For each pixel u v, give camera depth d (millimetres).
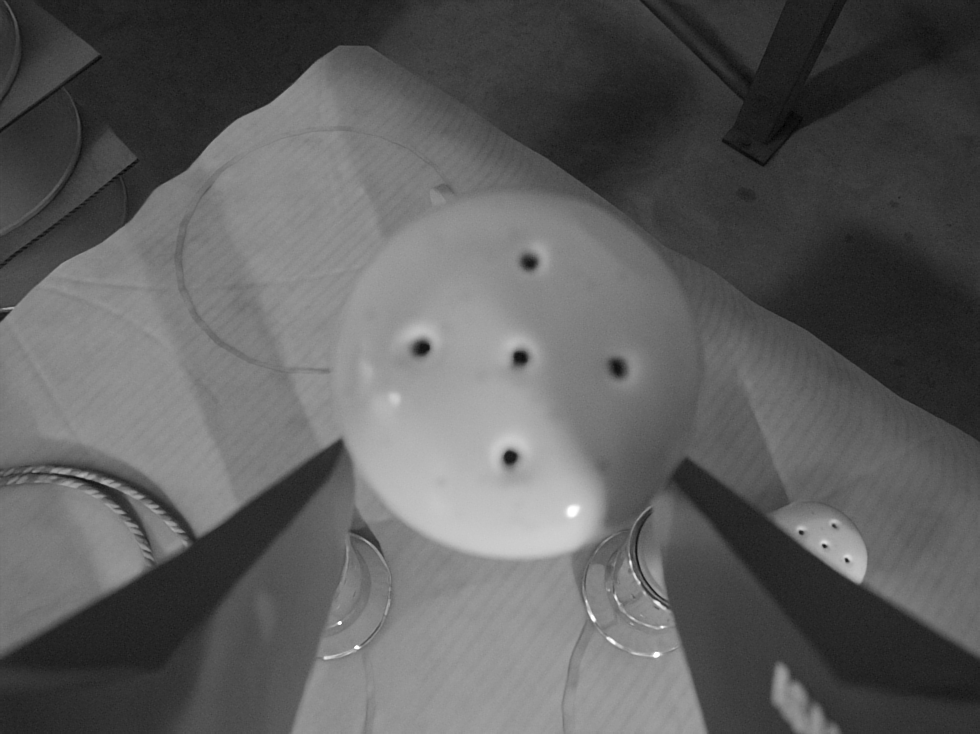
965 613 391
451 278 82
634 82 1529
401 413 81
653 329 82
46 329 447
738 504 103
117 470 415
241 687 87
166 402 430
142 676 68
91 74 1519
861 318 1327
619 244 84
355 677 375
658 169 1446
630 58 1554
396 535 403
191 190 488
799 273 1361
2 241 882
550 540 83
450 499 81
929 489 417
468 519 82
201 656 78
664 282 85
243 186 489
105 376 436
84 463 416
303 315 453
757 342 454
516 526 81
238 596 84
